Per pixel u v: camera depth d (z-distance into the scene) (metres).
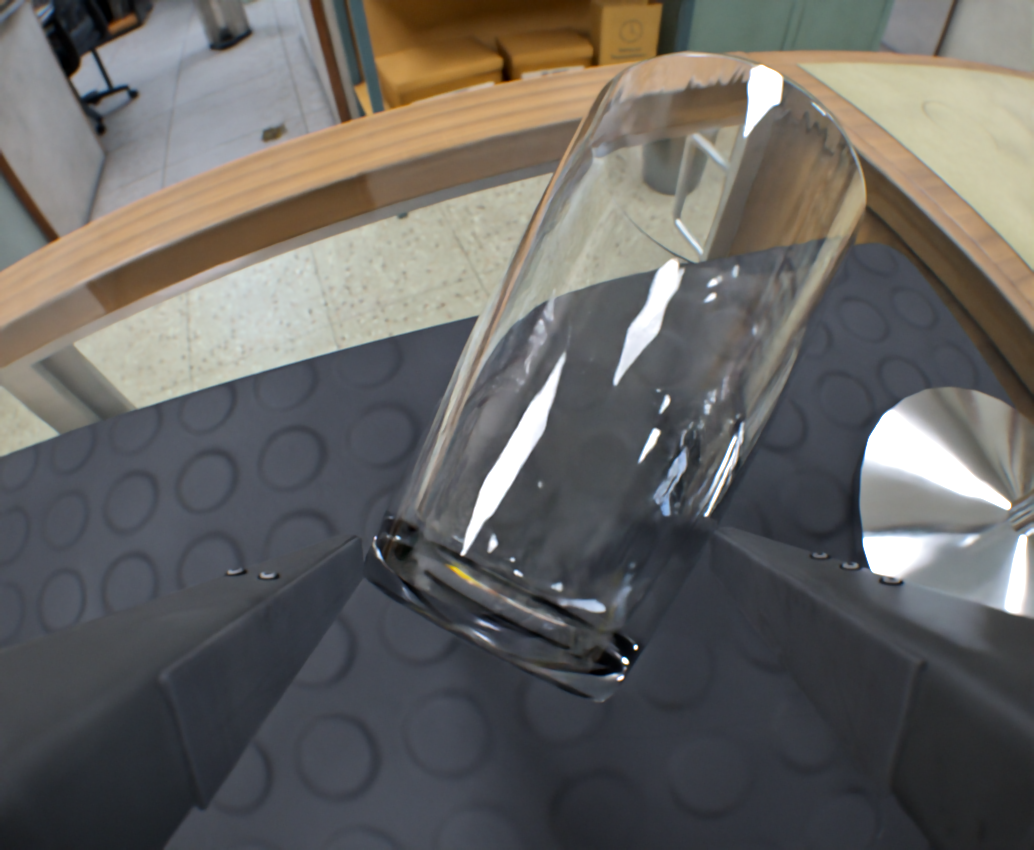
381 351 0.185
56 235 1.476
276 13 2.693
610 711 0.130
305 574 0.085
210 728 0.052
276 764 0.124
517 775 0.123
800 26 1.537
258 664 0.066
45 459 0.169
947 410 0.160
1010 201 0.240
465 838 0.115
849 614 0.060
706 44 1.532
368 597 0.146
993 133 0.282
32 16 1.259
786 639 0.075
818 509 0.153
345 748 0.126
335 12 1.310
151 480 0.164
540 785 0.122
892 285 0.197
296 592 0.080
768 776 0.119
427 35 1.485
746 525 0.152
